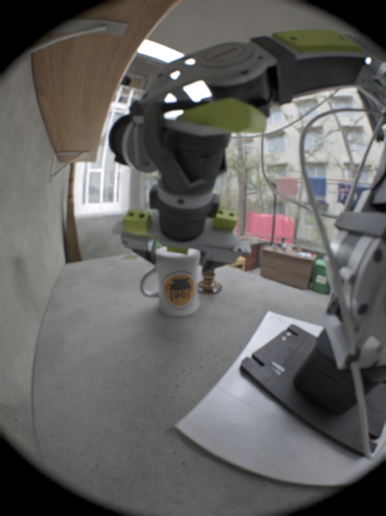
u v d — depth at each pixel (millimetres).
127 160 116
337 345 79
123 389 113
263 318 266
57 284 320
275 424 72
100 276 419
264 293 367
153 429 74
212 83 64
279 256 2199
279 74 52
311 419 60
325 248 70
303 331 191
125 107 722
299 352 152
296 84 63
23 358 68
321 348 89
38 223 226
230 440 63
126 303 296
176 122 72
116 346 178
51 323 175
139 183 993
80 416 58
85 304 264
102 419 67
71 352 138
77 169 683
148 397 111
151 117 71
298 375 106
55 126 154
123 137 97
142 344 193
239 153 4409
